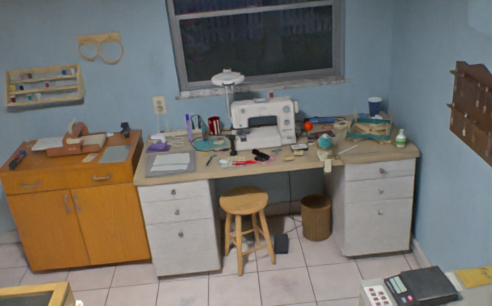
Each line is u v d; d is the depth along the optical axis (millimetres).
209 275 3038
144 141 3289
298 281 2916
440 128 2486
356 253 2971
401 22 2876
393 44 3056
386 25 3037
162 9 2921
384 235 2923
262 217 2942
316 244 3227
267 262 3102
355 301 2725
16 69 3028
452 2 2199
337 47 3182
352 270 2963
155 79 3106
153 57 3044
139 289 2979
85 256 3092
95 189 2886
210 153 2880
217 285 2948
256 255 3177
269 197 3538
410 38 2763
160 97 3154
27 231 2988
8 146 3250
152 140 3138
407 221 2888
